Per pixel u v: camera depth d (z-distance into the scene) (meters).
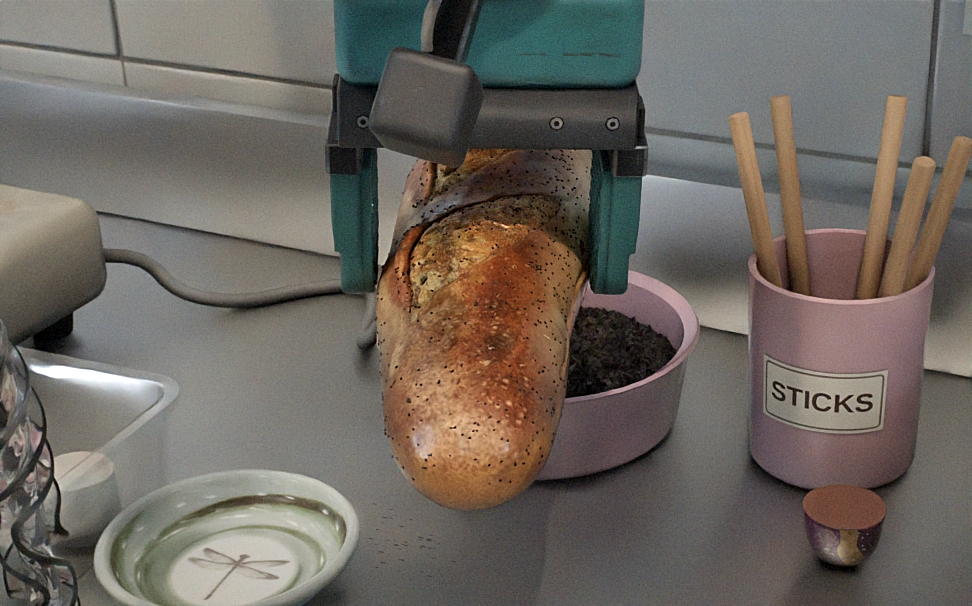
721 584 0.597
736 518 0.636
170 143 0.903
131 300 0.842
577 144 0.518
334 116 0.541
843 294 0.679
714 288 0.773
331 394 0.741
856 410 0.627
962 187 0.726
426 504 0.654
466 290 0.522
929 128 0.725
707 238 0.764
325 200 0.866
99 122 0.923
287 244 0.892
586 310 0.743
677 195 0.763
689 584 0.598
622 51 0.503
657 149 0.793
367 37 0.498
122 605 0.565
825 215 0.730
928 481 0.655
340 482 0.672
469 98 0.425
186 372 0.766
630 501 0.650
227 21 0.889
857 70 0.728
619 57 0.503
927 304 0.626
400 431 0.492
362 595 0.600
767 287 0.624
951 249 0.708
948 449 0.676
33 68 0.974
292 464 0.686
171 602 0.584
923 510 0.636
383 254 0.862
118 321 0.819
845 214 0.726
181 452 0.699
